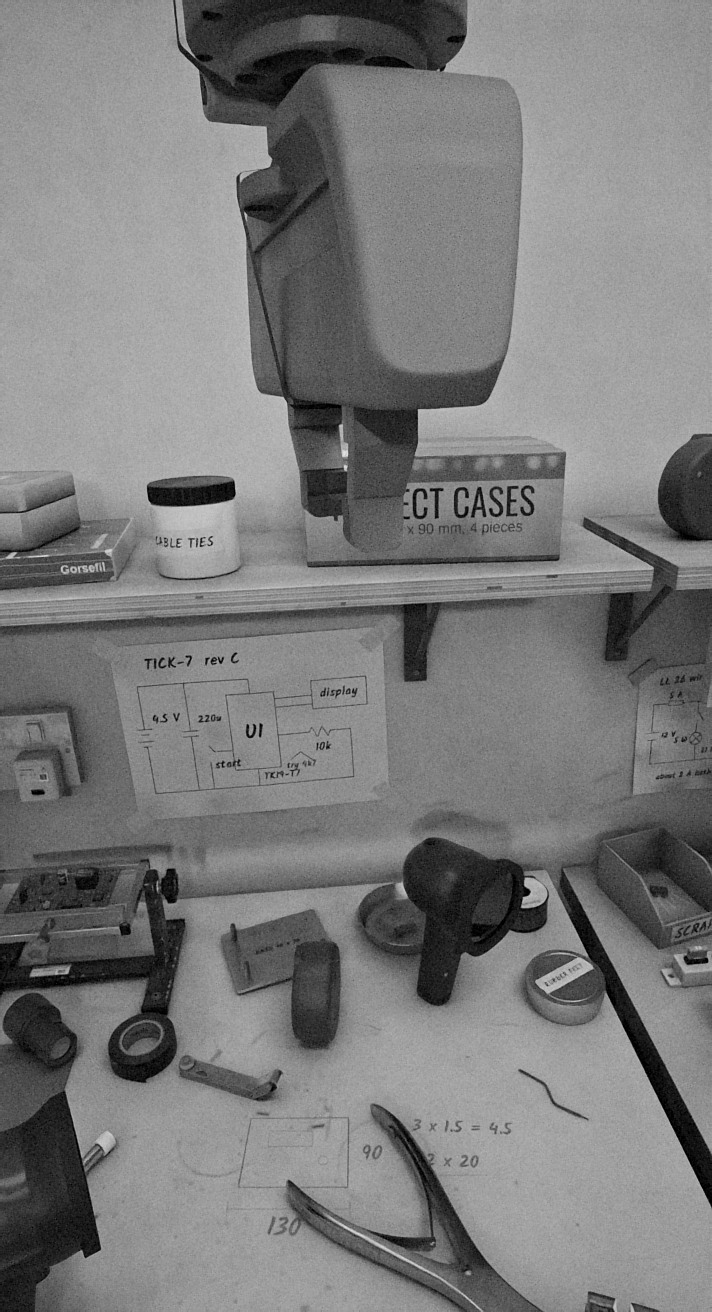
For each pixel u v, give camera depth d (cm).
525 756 90.2
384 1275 52.5
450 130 17.0
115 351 70.1
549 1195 57.2
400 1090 65.9
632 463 78.2
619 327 73.2
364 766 88.6
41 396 70.9
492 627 83.7
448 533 61.1
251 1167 59.9
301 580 58.7
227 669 82.5
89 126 63.5
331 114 16.6
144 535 76.6
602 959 81.8
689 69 65.7
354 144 16.5
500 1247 53.9
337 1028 72.3
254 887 93.7
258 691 83.6
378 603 58.6
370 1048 70.1
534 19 63.4
